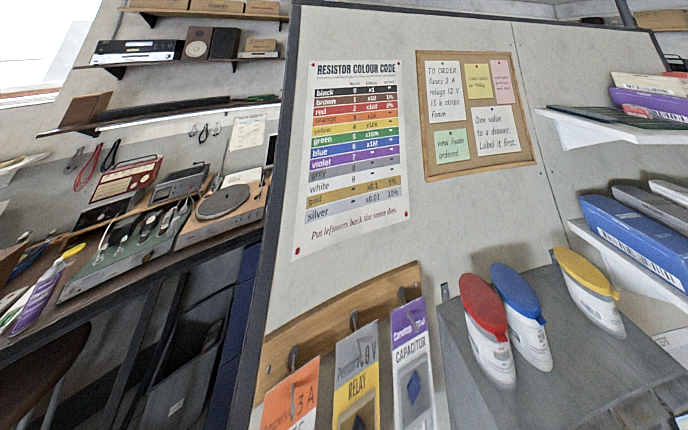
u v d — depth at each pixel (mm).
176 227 1431
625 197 793
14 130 1742
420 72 704
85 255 1498
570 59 989
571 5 3973
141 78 1950
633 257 689
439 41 774
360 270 544
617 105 951
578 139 819
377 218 575
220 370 1371
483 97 773
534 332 533
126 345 1729
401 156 631
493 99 786
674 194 828
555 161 822
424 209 623
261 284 482
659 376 565
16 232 1680
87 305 1246
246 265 1450
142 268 1342
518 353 538
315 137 564
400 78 685
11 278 1461
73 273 1411
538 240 724
